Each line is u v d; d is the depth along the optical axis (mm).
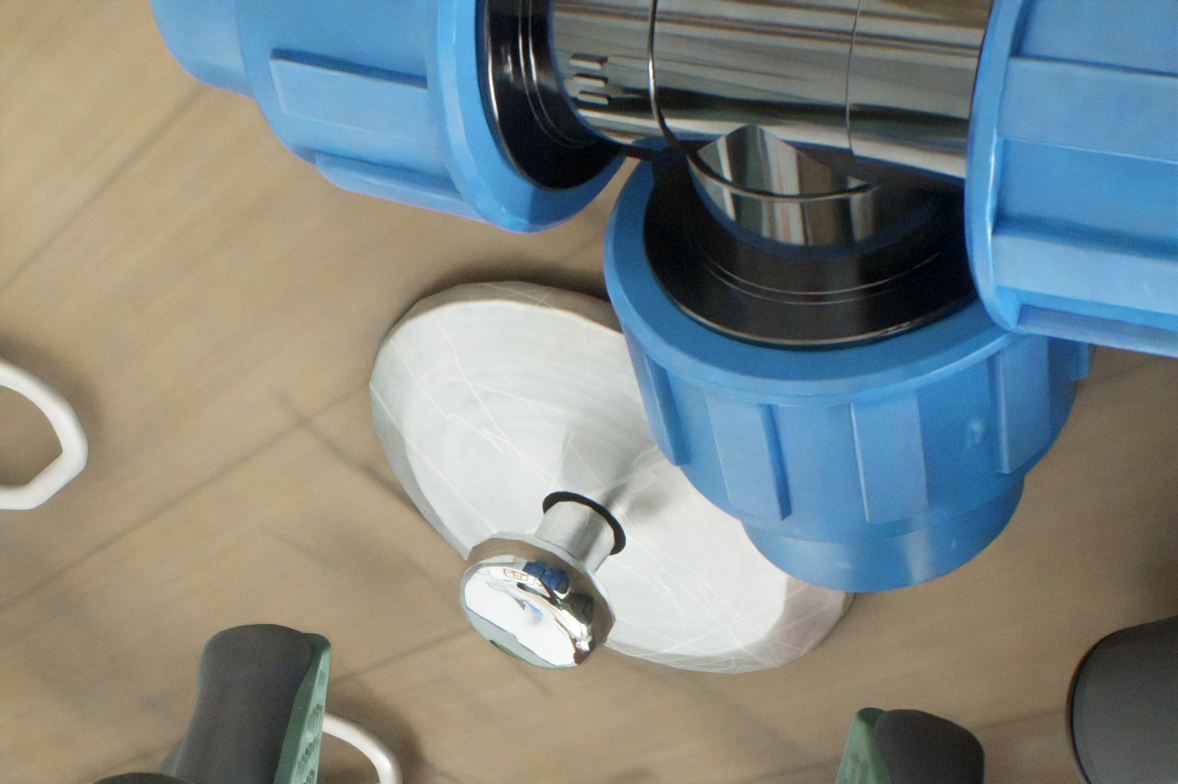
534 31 196
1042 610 281
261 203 297
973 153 170
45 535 411
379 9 196
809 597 292
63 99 301
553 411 285
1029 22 167
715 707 338
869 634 303
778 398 202
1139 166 166
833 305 203
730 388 204
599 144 214
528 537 288
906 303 201
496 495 306
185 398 346
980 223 174
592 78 196
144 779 225
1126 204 168
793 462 212
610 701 353
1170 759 251
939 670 302
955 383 204
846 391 200
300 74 202
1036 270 175
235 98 282
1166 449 248
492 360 284
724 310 206
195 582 394
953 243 202
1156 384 241
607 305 274
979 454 212
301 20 201
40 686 470
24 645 457
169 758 241
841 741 328
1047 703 295
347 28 198
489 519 313
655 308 211
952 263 202
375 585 362
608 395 277
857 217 196
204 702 239
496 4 193
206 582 392
